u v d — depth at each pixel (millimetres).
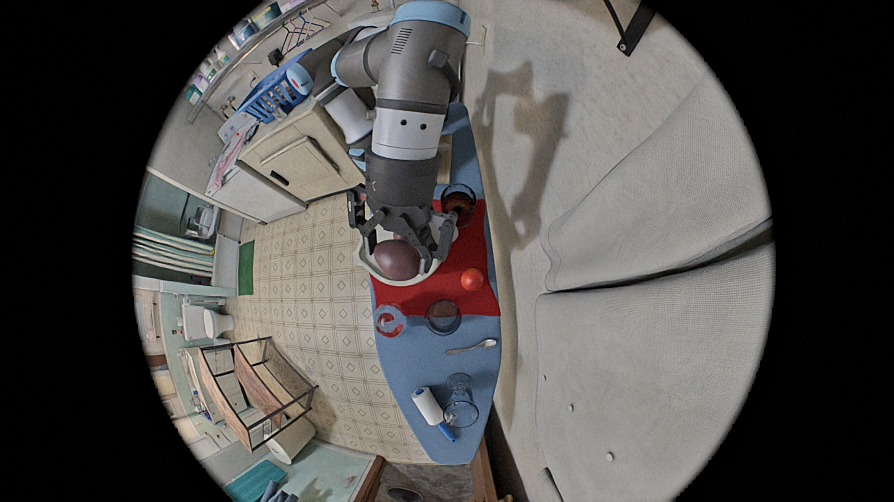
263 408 708
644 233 80
